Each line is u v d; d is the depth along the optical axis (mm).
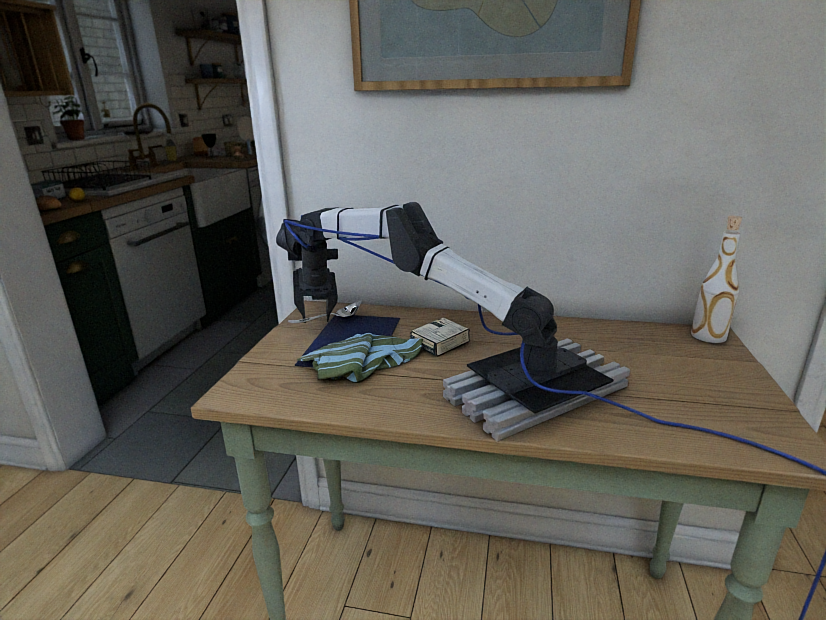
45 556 1652
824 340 1253
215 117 4117
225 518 1785
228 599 1501
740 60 1091
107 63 3315
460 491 1685
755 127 1131
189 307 2986
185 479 1968
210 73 3733
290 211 1428
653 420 925
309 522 1762
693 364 1121
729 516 1519
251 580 1557
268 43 1260
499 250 1351
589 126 1197
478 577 1552
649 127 1173
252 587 1535
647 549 1601
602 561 1596
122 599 1506
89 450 2133
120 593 1525
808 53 1063
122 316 2476
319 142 1338
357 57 1219
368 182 1352
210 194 3050
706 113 1140
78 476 1995
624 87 1152
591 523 1611
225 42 4162
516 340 1242
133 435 2227
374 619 1436
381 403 1005
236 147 3488
